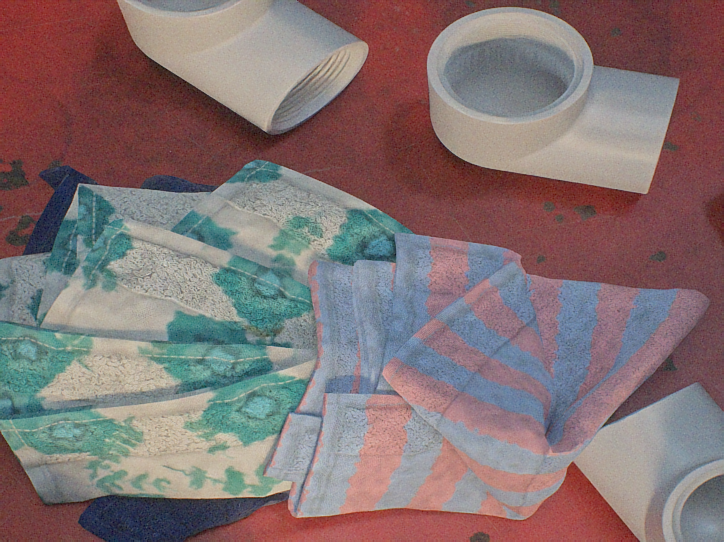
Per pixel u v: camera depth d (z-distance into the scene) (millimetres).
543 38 739
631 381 723
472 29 729
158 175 764
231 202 741
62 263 741
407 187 800
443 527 762
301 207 745
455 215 796
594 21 818
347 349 723
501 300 753
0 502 767
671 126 806
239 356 713
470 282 753
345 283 741
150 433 720
